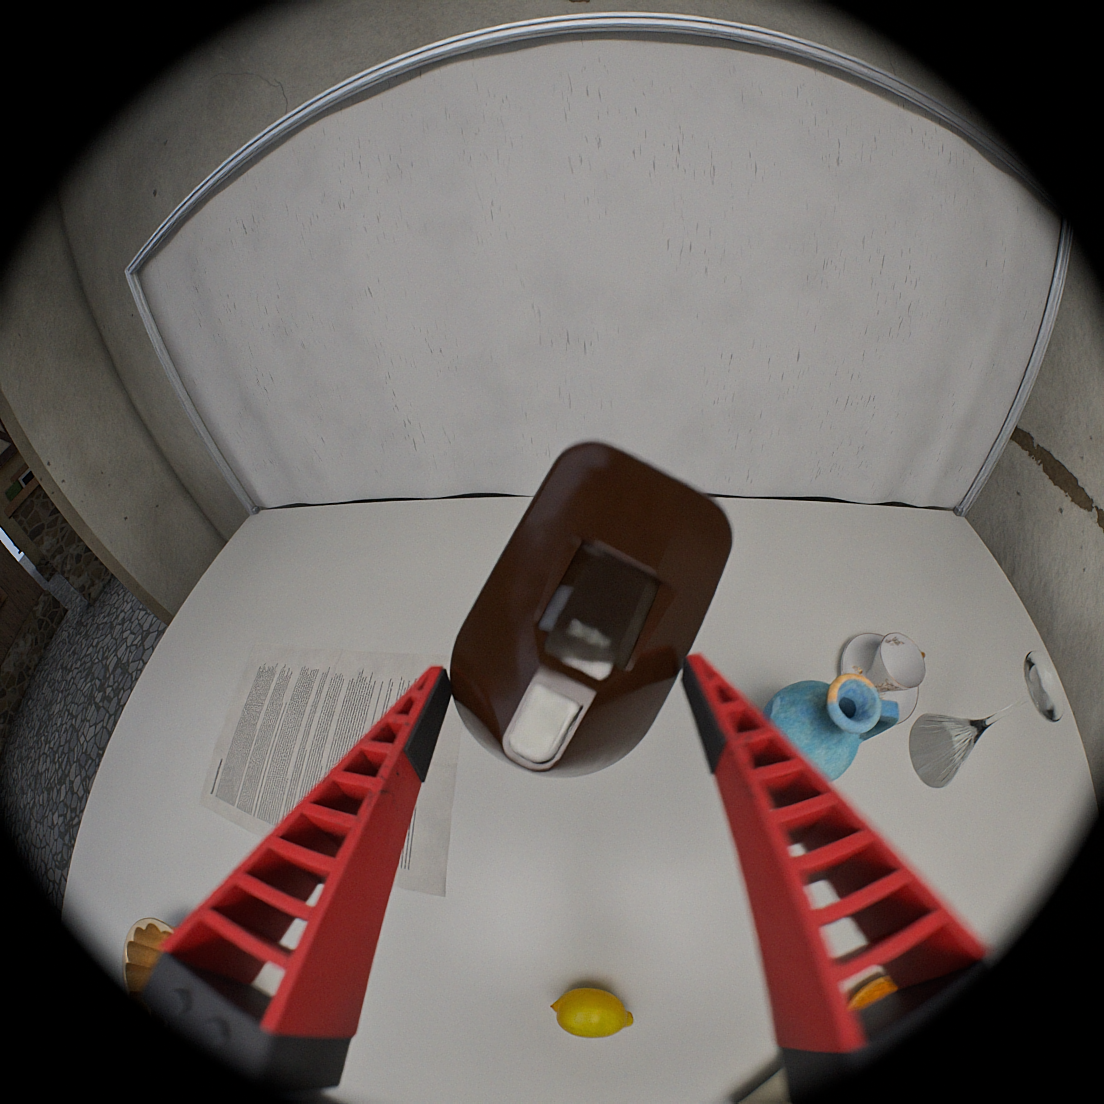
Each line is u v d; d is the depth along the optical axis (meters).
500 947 0.197
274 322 0.438
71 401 0.390
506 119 0.230
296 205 0.292
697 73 0.149
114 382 0.536
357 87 0.161
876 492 0.526
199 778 0.299
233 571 0.623
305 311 0.428
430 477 0.663
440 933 0.206
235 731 0.361
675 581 0.098
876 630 0.368
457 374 0.514
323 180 0.269
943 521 0.480
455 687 0.096
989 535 0.473
